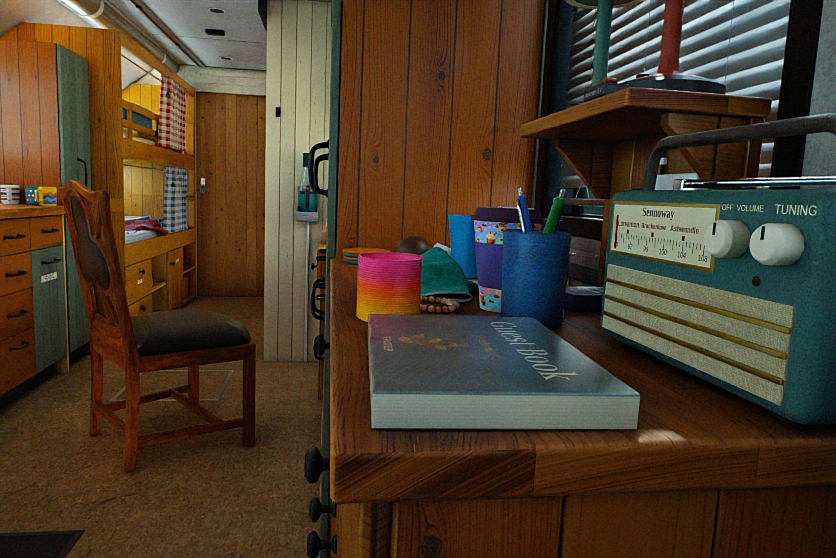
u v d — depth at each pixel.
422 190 1.190
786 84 0.545
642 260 0.477
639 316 0.478
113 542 1.697
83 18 3.686
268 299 3.514
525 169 1.217
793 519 0.350
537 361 0.388
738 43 0.657
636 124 0.658
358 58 1.136
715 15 0.700
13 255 2.593
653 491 0.323
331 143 1.154
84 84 3.293
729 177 0.577
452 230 0.926
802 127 0.358
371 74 1.144
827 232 0.315
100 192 1.902
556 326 0.588
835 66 0.496
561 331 0.584
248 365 2.325
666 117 0.564
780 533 0.349
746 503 0.343
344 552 0.506
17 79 2.975
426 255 0.821
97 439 2.376
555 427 0.327
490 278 0.664
